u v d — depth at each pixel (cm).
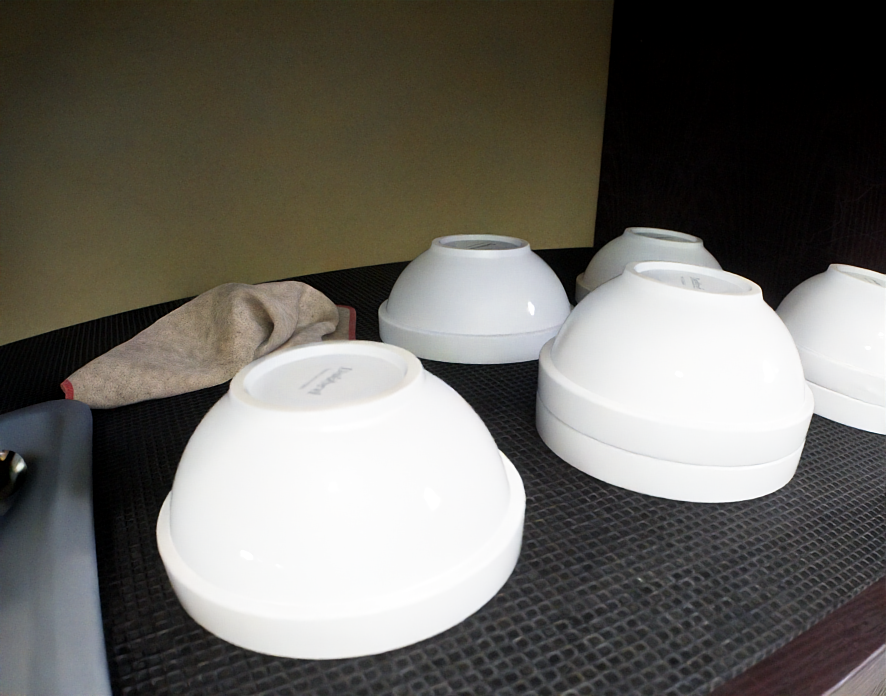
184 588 18.3
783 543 24.6
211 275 52.4
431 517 18.7
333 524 17.4
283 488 17.3
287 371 21.0
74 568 17.5
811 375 34.8
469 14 50.1
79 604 16.3
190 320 35.7
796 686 18.9
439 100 54.3
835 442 32.7
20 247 40.6
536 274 38.4
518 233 67.8
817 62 41.3
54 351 40.6
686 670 19.0
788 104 45.5
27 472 23.3
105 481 25.8
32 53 32.4
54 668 14.3
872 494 28.4
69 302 45.8
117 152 41.3
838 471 30.0
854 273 36.9
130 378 30.8
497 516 21.2
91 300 46.9
